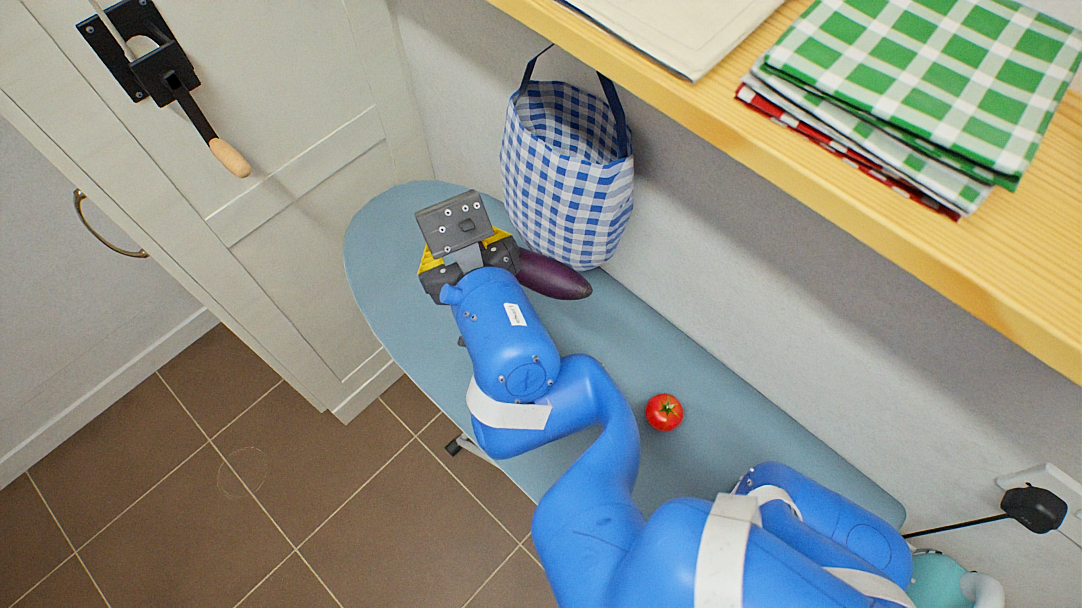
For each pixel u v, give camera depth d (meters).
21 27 0.621
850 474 0.898
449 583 1.614
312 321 1.372
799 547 0.477
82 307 1.570
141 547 1.648
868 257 0.624
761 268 0.762
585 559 0.390
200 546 1.652
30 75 0.654
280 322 1.275
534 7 0.433
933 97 0.328
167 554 1.640
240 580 1.612
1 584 1.596
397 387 1.881
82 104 0.715
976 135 0.309
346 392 1.700
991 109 0.327
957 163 0.315
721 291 0.861
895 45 0.352
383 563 1.637
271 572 1.624
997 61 0.347
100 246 1.501
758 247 0.740
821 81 0.333
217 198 0.961
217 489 1.726
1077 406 0.557
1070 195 0.351
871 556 0.545
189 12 0.748
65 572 1.613
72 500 1.706
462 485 1.741
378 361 1.729
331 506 1.707
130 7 0.689
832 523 0.559
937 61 0.346
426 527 1.683
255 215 1.036
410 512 1.702
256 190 1.004
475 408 0.538
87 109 0.723
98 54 0.695
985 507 0.753
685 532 0.330
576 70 0.763
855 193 0.350
